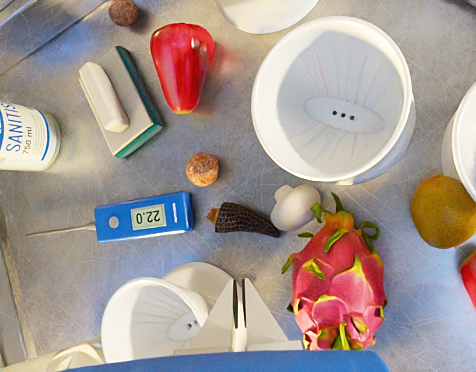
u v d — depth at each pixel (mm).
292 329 380
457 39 325
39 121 472
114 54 442
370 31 278
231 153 407
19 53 514
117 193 463
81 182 485
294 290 315
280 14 383
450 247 303
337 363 67
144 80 450
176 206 411
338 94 348
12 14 443
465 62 323
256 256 395
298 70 332
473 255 295
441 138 331
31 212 520
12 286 575
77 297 487
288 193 340
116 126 415
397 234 344
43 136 472
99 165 474
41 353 513
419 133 338
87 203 481
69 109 495
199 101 405
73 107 493
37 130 465
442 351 327
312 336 284
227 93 410
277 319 386
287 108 346
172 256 433
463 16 323
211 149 416
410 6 340
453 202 289
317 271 295
